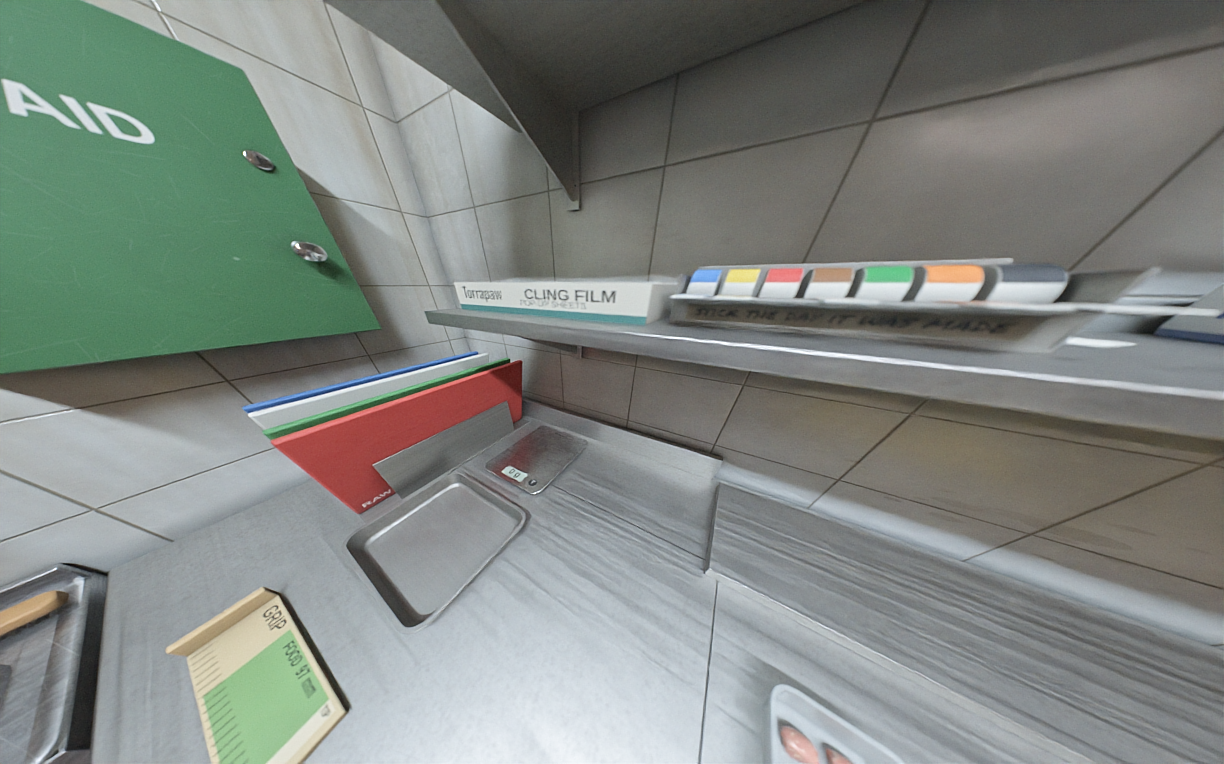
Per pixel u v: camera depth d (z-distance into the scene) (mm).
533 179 407
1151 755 209
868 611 300
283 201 317
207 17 309
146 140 239
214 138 267
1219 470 232
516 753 221
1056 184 201
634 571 362
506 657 278
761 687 259
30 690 256
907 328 165
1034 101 189
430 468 505
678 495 494
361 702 247
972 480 327
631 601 328
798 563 352
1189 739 217
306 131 398
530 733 231
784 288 204
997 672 254
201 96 254
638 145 318
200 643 276
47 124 206
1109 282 128
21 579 320
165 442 380
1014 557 348
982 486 325
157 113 240
